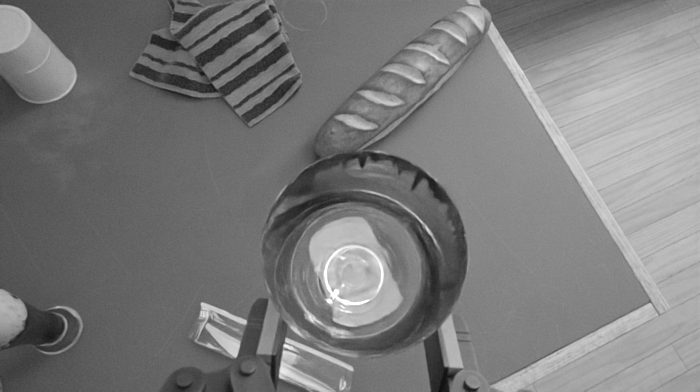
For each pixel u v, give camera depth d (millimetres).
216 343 546
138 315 548
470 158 653
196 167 611
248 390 149
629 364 1283
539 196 644
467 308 586
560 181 654
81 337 535
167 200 594
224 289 566
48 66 580
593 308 601
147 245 574
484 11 685
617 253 628
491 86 694
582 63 1590
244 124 637
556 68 1573
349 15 710
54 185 587
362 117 604
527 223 630
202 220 590
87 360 528
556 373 1257
